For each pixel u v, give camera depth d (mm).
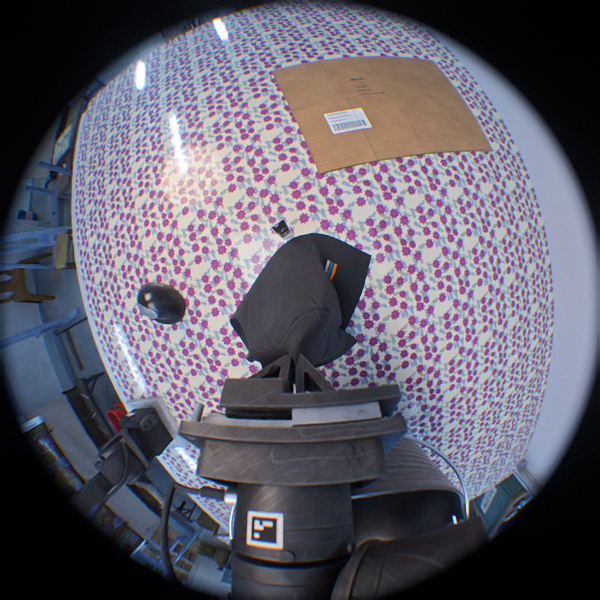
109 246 364
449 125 276
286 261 282
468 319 338
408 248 329
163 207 345
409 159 304
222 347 375
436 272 331
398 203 319
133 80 287
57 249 981
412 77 260
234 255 350
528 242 300
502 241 308
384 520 270
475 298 331
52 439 785
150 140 323
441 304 338
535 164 232
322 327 201
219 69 287
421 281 335
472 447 381
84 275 381
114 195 346
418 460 198
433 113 275
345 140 304
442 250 324
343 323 353
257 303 281
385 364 360
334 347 281
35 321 1324
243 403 93
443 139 285
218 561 1632
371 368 363
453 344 347
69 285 1368
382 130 295
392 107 283
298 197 329
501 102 214
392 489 145
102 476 190
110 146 327
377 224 327
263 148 319
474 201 303
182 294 366
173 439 403
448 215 314
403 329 349
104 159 333
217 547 1958
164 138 322
